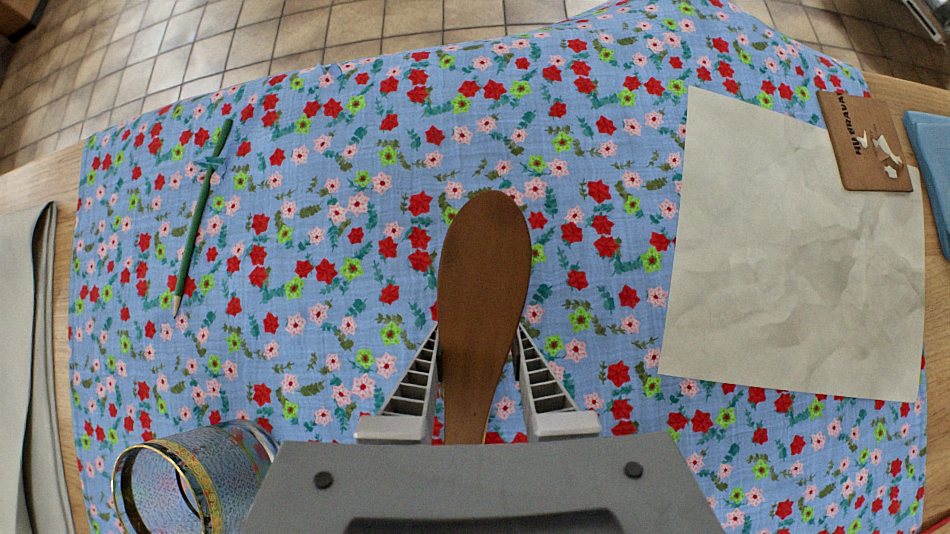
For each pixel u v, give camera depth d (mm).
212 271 256
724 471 250
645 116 285
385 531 80
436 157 274
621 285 266
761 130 287
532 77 285
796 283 271
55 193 260
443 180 272
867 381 261
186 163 265
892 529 244
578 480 112
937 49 1241
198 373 244
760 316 266
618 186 276
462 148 276
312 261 260
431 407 160
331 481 101
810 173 284
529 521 88
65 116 1037
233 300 253
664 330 262
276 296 255
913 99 309
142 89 1060
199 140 267
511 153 277
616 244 270
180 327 248
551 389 169
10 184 258
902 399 261
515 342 199
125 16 1113
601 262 268
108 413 234
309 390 247
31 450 215
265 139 272
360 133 275
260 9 1115
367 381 250
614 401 255
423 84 281
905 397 261
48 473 214
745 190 279
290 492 96
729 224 275
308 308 255
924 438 257
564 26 315
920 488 250
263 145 272
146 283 252
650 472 115
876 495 249
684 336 262
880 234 280
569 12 1139
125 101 1051
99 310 246
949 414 262
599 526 86
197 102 273
